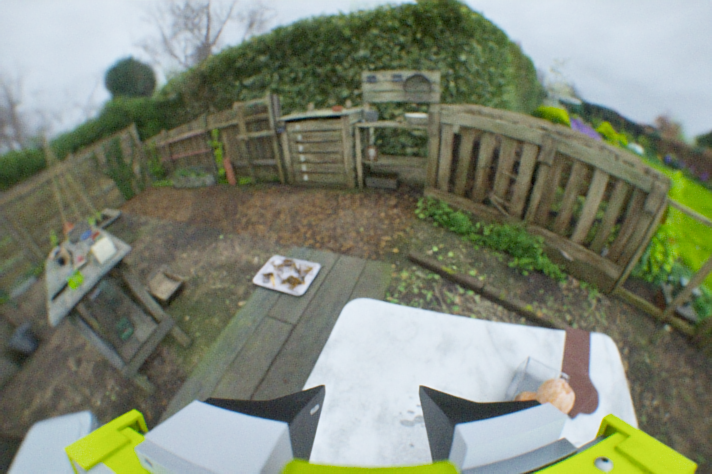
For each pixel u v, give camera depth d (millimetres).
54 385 640
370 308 546
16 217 1334
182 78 3965
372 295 1537
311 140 2725
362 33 2782
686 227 1737
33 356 728
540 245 1528
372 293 1552
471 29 2386
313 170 2987
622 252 1079
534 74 6329
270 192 3093
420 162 2661
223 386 1017
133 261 1976
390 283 1622
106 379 854
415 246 1936
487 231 1875
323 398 110
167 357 1111
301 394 94
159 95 4345
